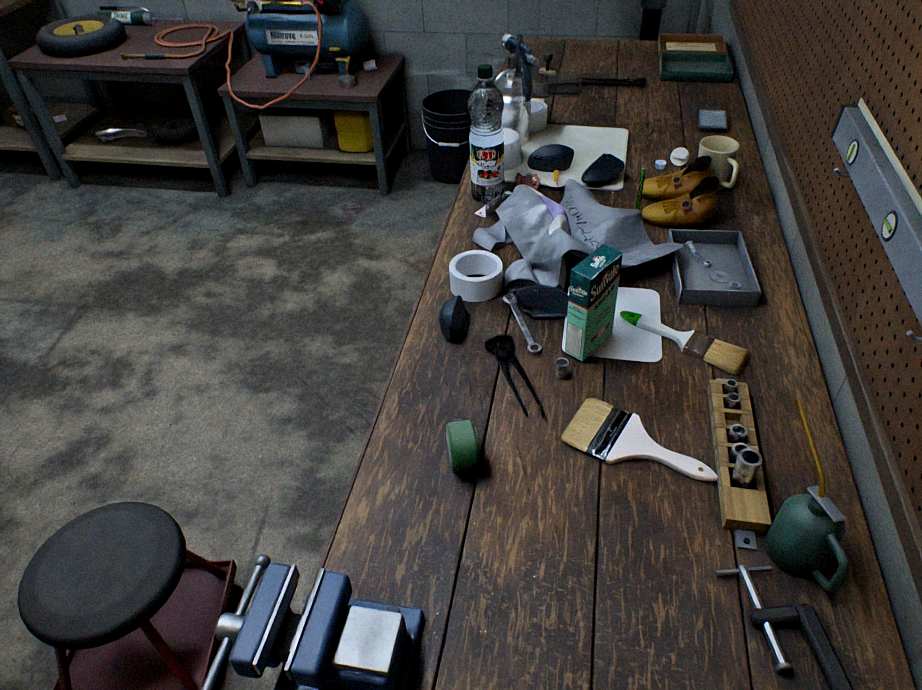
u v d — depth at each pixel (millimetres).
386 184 3339
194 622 1681
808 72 1322
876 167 906
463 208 1546
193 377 2472
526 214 1366
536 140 1769
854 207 1032
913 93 878
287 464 2162
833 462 991
